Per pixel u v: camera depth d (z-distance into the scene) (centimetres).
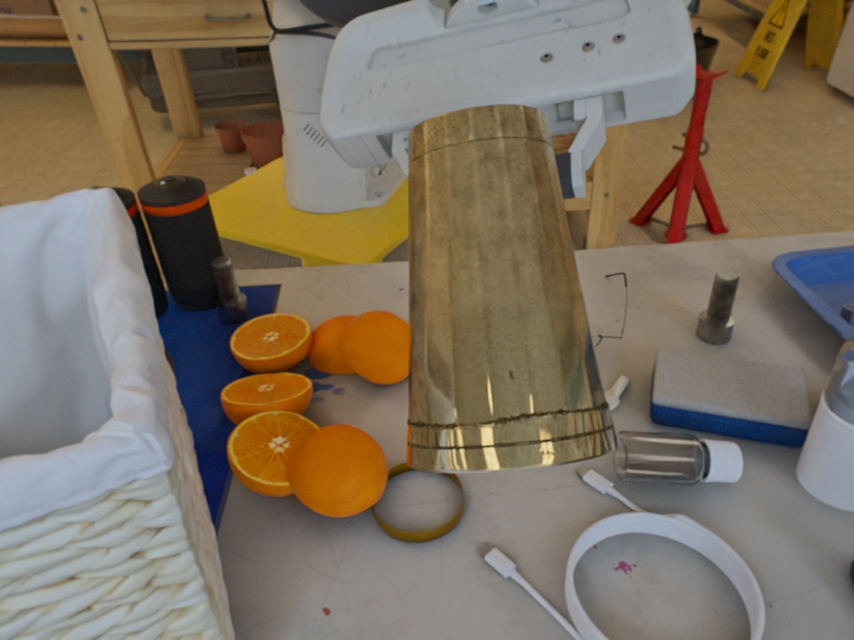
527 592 45.0
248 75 322.7
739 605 43.9
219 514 51.2
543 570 46.3
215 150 244.5
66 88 393.5
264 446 51.8
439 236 31.2
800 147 285.7
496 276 30.1
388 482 52.9
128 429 27.8
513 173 30.8
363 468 48.8
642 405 58.7
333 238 97.1
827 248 72.0
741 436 54.6
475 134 30.9
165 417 30.5
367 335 60.5
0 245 44.4
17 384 48.3
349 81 40.5
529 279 30.3
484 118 31.0
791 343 64.6
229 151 241.0
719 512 49.6
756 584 42.6
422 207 32.1
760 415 53.2
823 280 71.2
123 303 34.9
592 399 30.8
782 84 347.9
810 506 49.8
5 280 45.1
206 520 45.8
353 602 45.0
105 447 27.4
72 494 27.7
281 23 95.1
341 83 40.5
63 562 30.1
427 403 31.1
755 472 52.4
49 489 27.2
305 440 50.0
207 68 320.1
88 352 50.1
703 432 55.9
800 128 301.7
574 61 36.2
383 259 229.5
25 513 27.4
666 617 43.4
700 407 54.2
